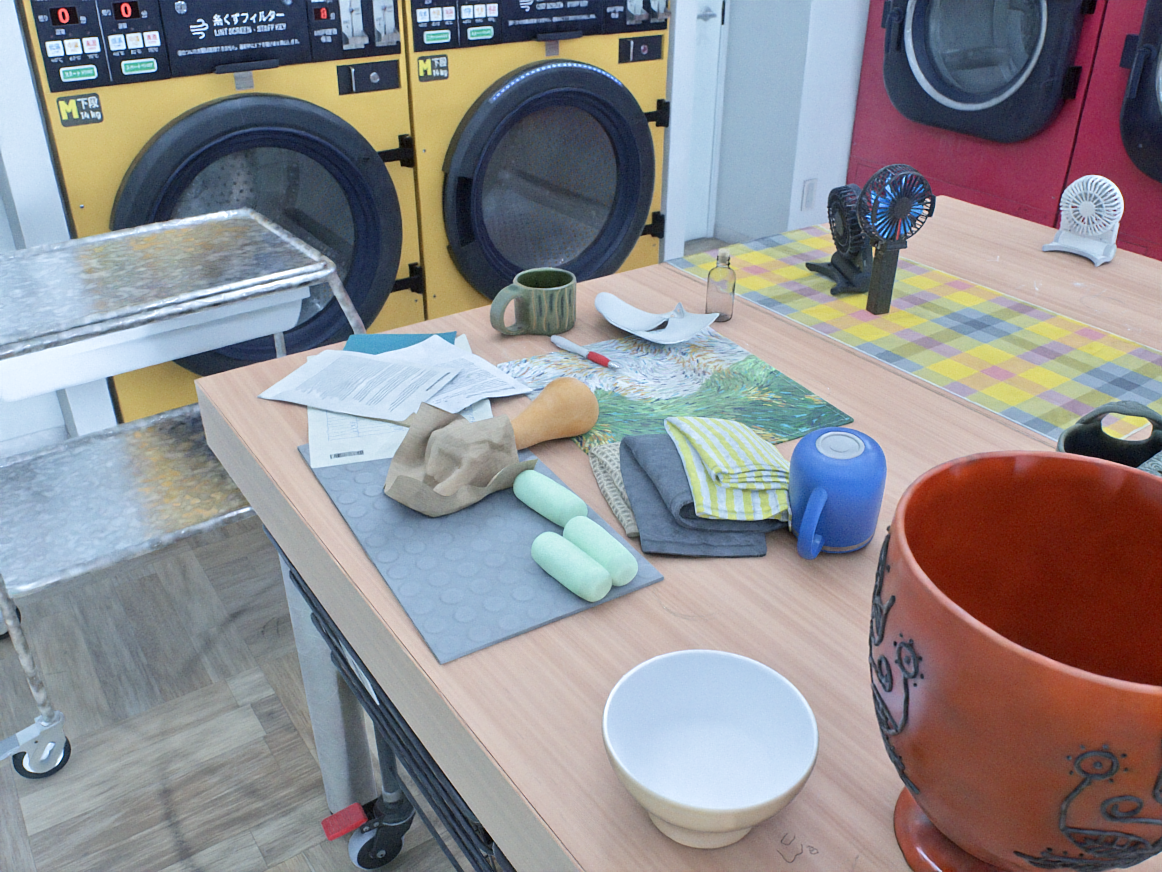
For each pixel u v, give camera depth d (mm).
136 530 1622
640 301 1450
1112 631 625
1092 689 433
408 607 835
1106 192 1588
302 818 1574
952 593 646
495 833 738
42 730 1579
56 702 1785
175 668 1871
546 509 931
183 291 1504
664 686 686
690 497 914
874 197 1321
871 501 873
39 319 1409
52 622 1980
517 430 1046
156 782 1630
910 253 1652
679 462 949
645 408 1155
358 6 2225
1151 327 1390
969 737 484
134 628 1969
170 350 1533
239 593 2072
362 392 1172
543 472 1026
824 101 3609
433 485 983
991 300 1468
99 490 1727
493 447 976
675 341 1294
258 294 1534
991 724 470
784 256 1627
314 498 987
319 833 1549
